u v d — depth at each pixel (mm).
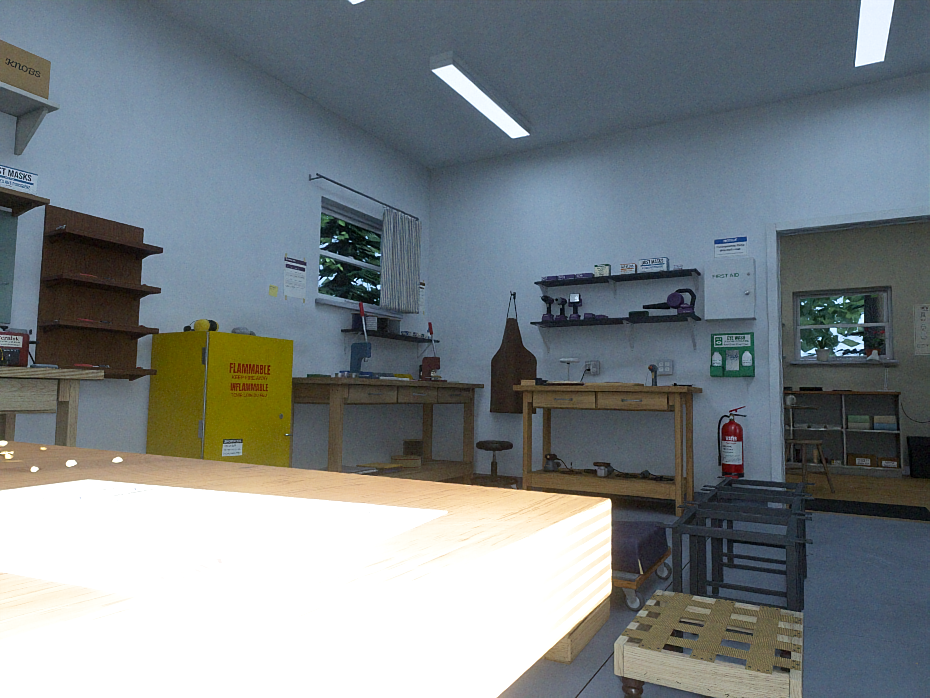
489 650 161
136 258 3425
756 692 1284
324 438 4718
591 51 3984
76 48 3203
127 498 235
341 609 120
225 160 3993
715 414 4663
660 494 4291
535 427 5367
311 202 4662
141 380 3463
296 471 328
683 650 1986
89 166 3245
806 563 2810
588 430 5135
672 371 4821
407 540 177
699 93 4513
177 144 3696
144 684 88
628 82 4370
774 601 2480
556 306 5356
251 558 153
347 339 4976
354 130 5118
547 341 5366
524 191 5590
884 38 3639
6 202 2825
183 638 105
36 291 3011
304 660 104
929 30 3706
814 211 4441
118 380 3350
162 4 3564
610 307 5121
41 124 3049
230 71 4045
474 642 154
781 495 2599
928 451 6497
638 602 2326
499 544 174
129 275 3397
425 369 5140
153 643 102
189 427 3283
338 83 4444
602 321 4896
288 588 132
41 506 217
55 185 3098
